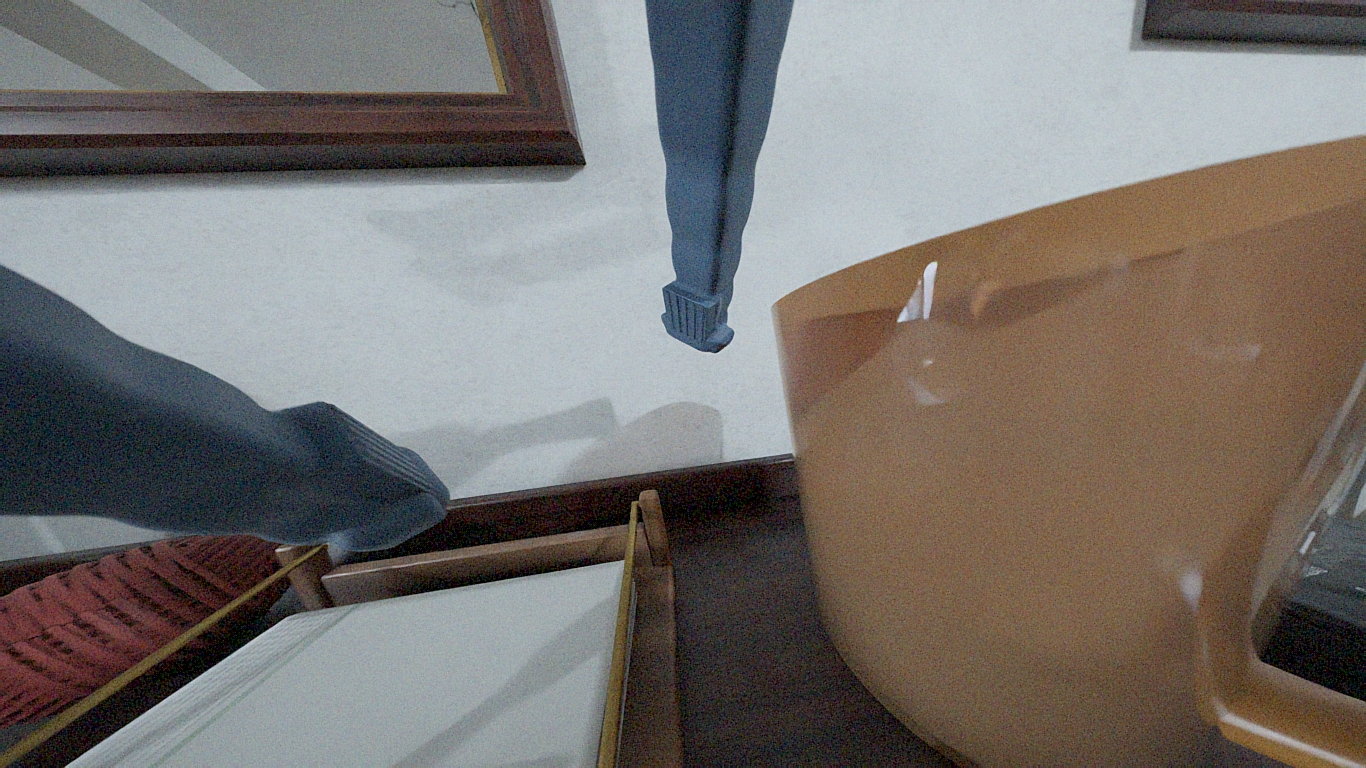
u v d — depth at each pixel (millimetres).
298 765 69
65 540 197
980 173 228
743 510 214
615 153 194
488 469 225
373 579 137
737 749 83
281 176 174
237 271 180
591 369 220
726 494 218
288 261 183
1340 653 154
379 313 195
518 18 154
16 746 71
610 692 72
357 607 119
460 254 194
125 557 124
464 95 160
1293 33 231
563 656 90
